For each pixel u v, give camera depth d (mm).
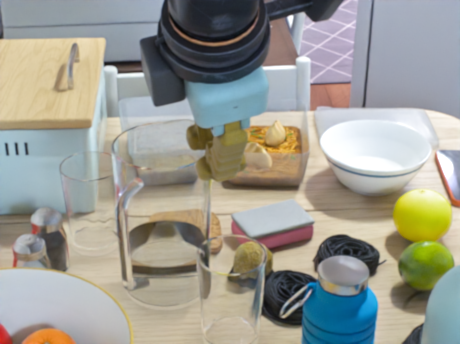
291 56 1704
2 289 961
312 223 1154
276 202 1242
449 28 2656
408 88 2788
